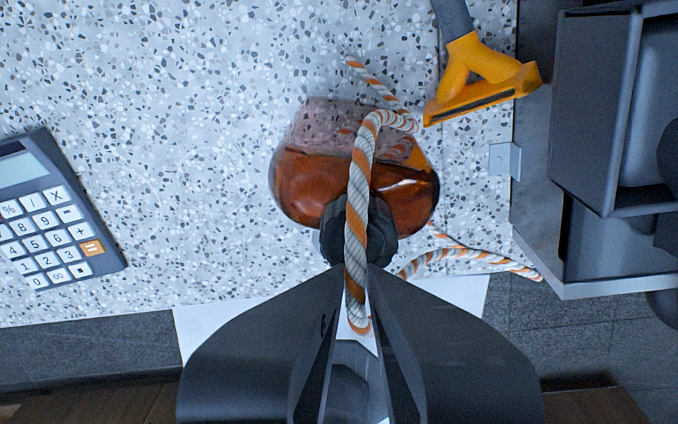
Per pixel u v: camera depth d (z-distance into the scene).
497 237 0.397
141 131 0.357
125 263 0.408
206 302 0.435
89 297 0.434
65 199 0.365
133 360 1.679
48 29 0.323
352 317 0.139
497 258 0.306
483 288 0.537
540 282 1.492
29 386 1.750
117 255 0.400
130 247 0.407
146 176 0.375
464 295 0.542
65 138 0.360
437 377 0.067
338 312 0.132
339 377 0.562
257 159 0.366
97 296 0.433
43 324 1.604
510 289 1.509
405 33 0.321
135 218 0.393
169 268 0.417
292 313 0.094
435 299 0.101
